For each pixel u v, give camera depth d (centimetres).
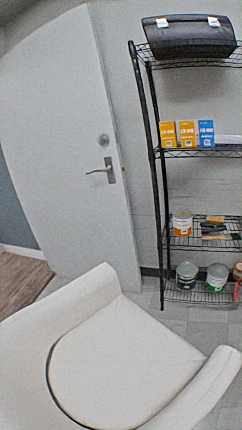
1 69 75.9
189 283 111.9
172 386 46.0
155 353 58.5
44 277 178.0
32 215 140.2
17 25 64.5
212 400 29.0
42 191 121.0
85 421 38.3
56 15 59.0
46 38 58.2
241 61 52.3
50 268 189.8
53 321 71.5
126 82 82.7
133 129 97.9
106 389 48.5
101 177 97.8
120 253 123.7
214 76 64.6
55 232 139.3
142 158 106.0
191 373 49.1
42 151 102.6
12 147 109.9
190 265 116.6
